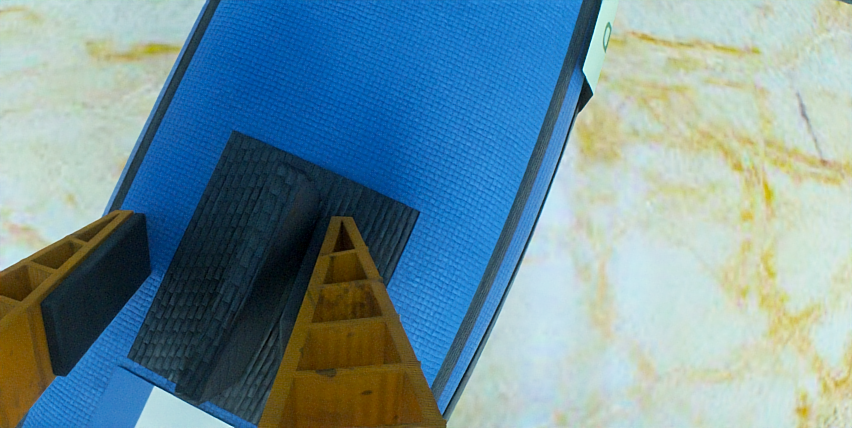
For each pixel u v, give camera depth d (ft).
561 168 0.691
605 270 0.671
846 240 0.583
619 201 0.672
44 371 0.282
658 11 0.669
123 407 0.375
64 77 0.836
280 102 0.369
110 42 0.825
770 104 0.624
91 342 0.309
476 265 0.345
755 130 0.629
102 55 0.827
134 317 0.379
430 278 0.341
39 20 0.852
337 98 0.361
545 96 0.345
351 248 0.310
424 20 0.354
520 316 0.692
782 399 0.596
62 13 0.845
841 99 0.592
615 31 0.682
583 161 0.685
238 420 0.360
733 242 0.631
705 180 0.645
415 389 0.197
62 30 0.842
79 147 0.824
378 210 0.346
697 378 0.632
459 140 0.343
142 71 0.813
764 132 0.626
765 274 0.616
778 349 0.604
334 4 0.368
